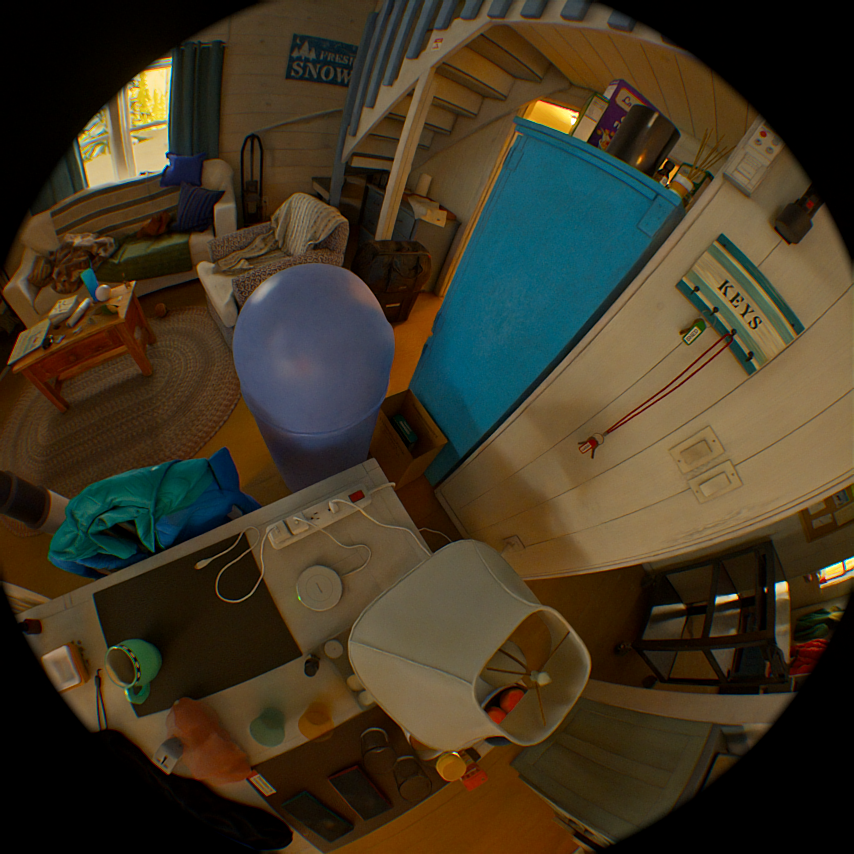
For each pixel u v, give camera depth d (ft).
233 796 0.518
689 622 4.859
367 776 0.911
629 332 1.562
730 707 1.047
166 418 3.797
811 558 1.747
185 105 2.552
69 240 2.286
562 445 2.396
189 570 1.315
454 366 3.292
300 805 0.630
